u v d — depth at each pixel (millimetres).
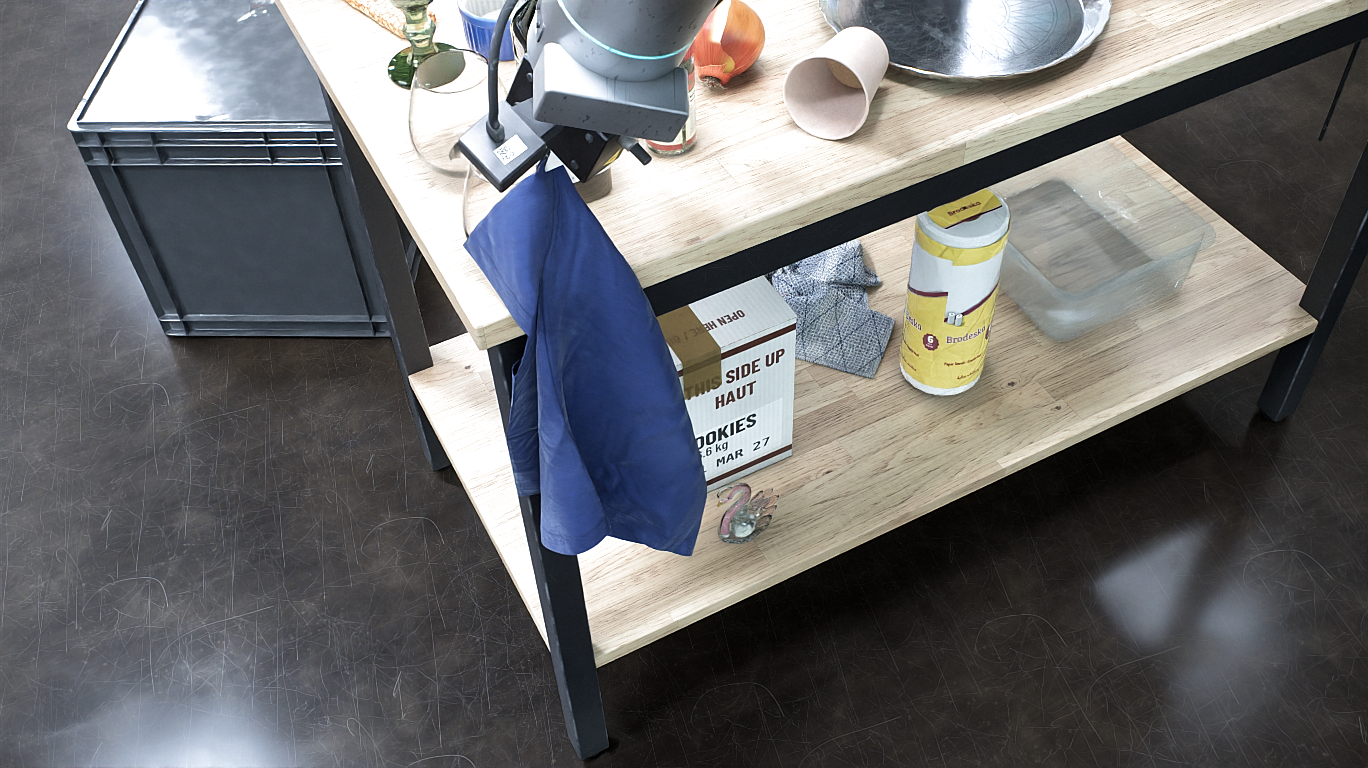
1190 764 1633
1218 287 1869
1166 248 1926
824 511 1639
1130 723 1672
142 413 2093
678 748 1675
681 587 1573
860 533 1614
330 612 1832
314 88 1931
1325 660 1719
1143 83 1251
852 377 1784
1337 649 1729
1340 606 1772
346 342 2179
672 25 795
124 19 2857
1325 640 1739
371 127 1235
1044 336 1820
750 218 1128
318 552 1900
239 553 1905
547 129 895
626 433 1203
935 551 1857
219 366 2154
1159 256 1915
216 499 1972
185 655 1796
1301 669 1712
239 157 1925
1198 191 2340
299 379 2128
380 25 1349
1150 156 2409
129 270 2319
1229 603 1782
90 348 2194
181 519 1950
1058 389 1755
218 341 2193
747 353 1517
